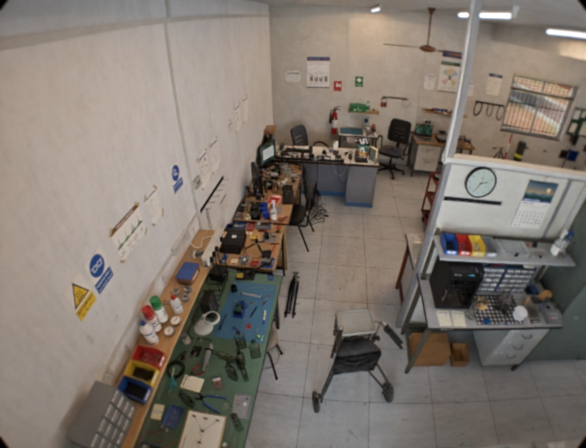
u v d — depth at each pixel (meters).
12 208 0.875
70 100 1.092
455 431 2.226
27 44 0.819
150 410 1.784
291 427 2.388
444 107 5.512
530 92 4.951
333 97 5.766
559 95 4.844
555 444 1.430
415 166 5.765
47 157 1.019
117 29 1.268
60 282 1.132
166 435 1.655
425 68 5.142
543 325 2.093
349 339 2.447
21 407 0.872
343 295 3.601
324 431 2.350
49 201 1.055
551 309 2.140
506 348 2.351
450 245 2.225
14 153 0.860
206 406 1.842
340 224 4.711
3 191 0.832
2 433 0.771
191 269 2.140
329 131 6.197
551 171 1.902
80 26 1.048
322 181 5.245
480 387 2.533
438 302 2.291
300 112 6.040
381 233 4.520
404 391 2.606
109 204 1.458
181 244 2.251
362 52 5.170
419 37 4.824
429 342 2.763
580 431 2.000
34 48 0.860
